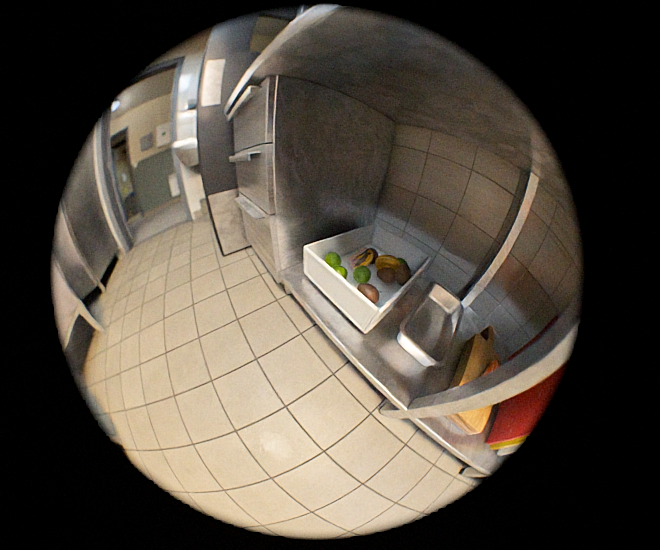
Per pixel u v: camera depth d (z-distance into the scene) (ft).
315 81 0.643
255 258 3.037
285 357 1.685
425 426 0.623
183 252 3.065
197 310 1.981
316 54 0.277
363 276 1.596
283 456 0.788
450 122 0.671
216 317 1.958
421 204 1.841
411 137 1.422
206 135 1.393
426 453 0.633
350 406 1.276
